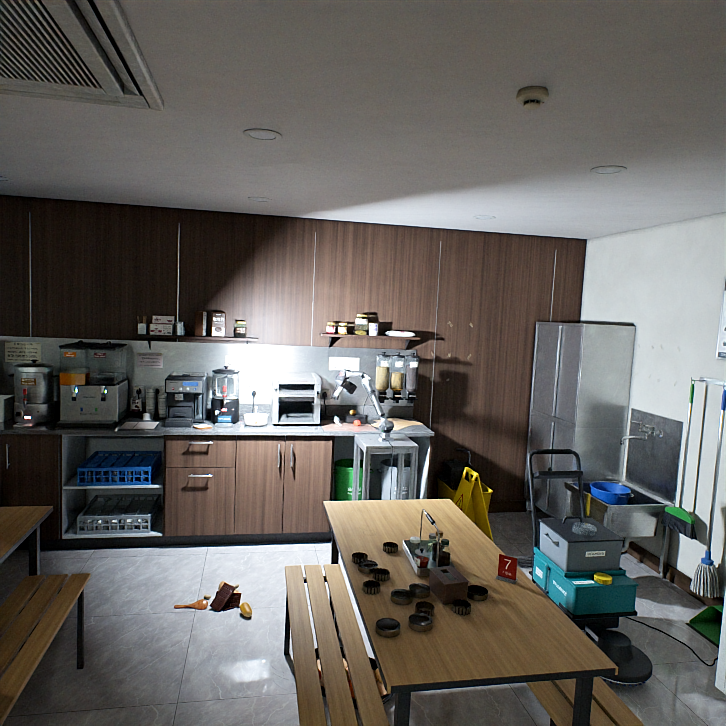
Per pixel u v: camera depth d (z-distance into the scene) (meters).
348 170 3.075
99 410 4.216
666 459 4.159
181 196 4.063
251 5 1.426
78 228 4.455
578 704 1.851
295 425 4.503
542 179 3.075
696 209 3.681
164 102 2.153
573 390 4.632
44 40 1.591
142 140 2.680
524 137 2.372
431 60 1.690
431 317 5.054
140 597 3.527
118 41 1.571
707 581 3.611
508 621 2.035
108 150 2.890
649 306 4.395
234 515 4.304
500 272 5.131
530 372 5.282
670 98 1.891
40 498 4.017
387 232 4.906
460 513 3.117
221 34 1.587
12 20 1.483
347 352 4.937
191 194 3.969
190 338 4.526
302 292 4.824
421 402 5.115
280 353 4.831
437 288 5.038
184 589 3.650
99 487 4.114
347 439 4.999
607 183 3.097
